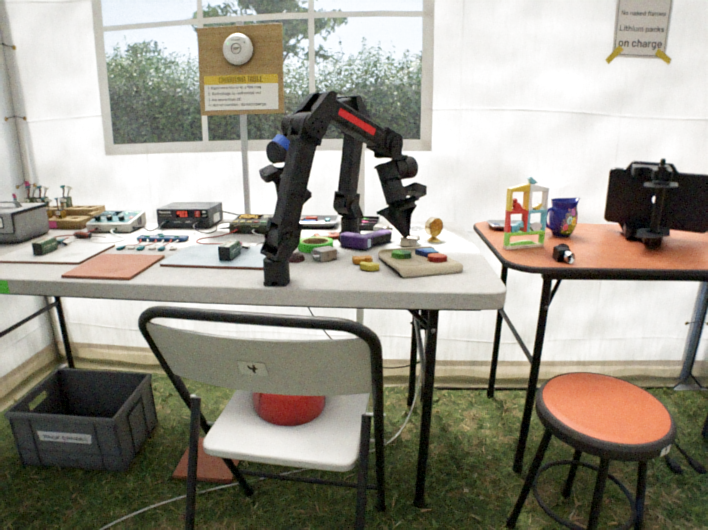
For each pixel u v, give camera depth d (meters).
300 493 1.379
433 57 1.631
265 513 1.298
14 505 1.286
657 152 1.651
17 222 1.437
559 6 1.545
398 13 1.600
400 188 1.195
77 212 1.727
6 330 1.557
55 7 1.679
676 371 1.893
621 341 1.877
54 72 1.754
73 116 1.799
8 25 1.714
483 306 1.020
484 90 1.651
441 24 1.597
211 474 1.428
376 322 1.940
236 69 1.615
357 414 1.056
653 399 1.054
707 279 1.185
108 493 1.348
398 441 1.600
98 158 1.840
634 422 0.969
